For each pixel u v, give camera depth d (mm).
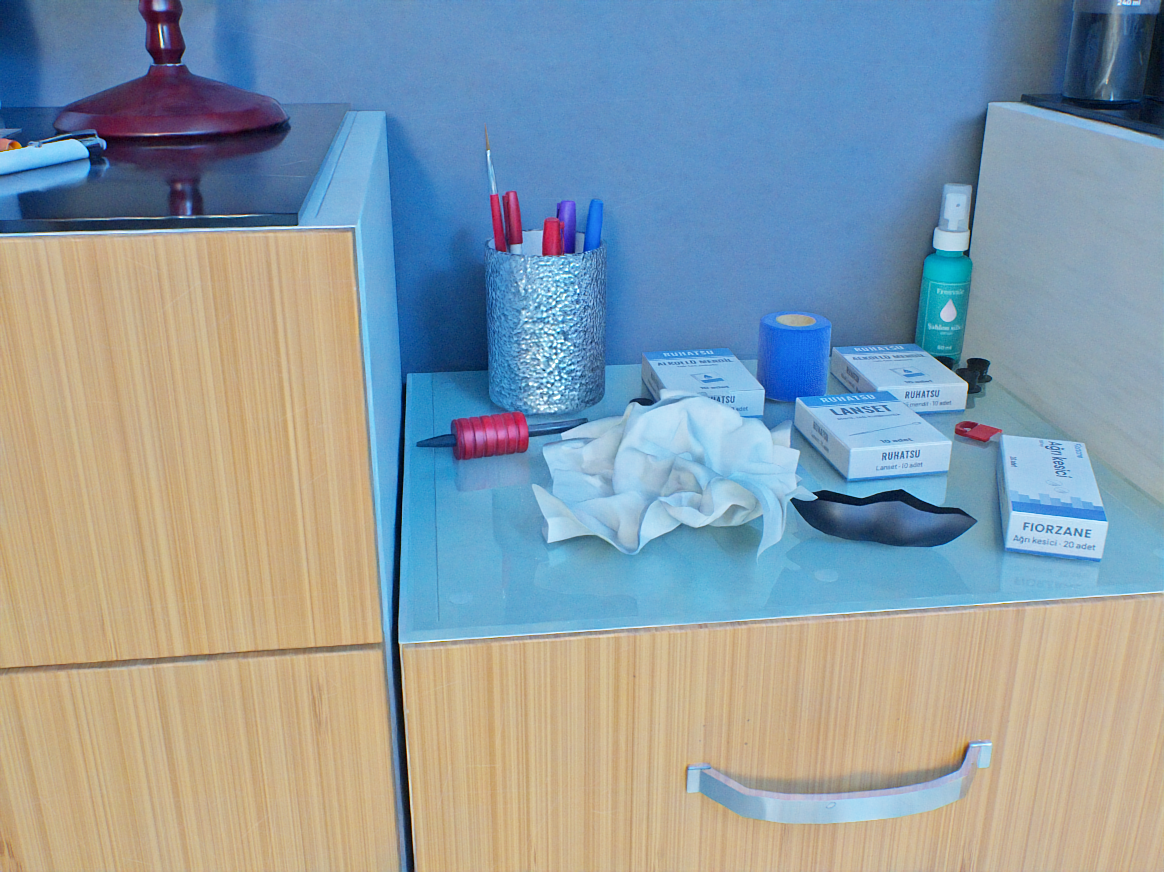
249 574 494
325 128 662
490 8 794
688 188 857
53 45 768
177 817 535
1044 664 565
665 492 610
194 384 461
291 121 690
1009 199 812
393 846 557
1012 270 813
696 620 538
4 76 771
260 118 648
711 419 647
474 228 848
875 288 905
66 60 772
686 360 803
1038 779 592
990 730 576
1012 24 843
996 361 843
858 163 867
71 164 548
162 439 468
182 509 480
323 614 506
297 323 457
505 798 554
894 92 850
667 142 843
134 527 480
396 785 568
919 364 796
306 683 518
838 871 598
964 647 556
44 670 501
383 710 528
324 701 522
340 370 466
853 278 900
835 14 825
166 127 616
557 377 751
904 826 592
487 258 745
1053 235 757
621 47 814
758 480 625
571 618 539
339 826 549
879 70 843
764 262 886
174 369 458
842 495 597
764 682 548
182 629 500
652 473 622
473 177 834
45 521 474
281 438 474
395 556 629
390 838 555
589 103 826
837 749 568
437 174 830
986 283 852
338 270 452
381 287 615
